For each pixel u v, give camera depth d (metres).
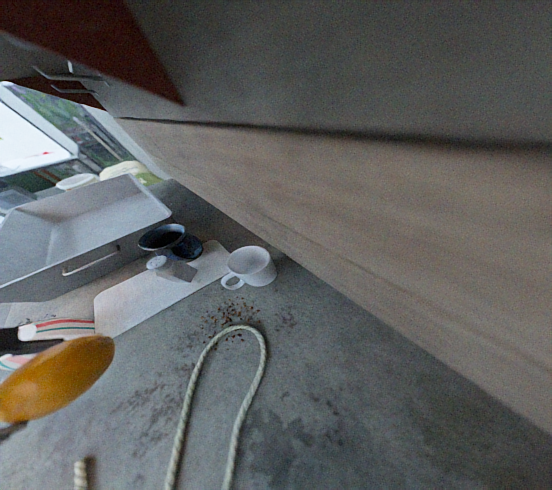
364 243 0.132
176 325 0.323
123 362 0.288
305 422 0.211
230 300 0.345
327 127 0.083
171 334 0.312
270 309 0.321
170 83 0.151
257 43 0.076
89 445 0.222
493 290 0.086
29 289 0.357
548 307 0.074
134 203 0.735
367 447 0.191
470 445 0.183
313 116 0.083
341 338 0.271
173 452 0.203
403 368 0.235
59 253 0.539
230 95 0.113
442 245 0.087
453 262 0.090
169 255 0.375
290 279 0.362
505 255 0.071
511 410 0.197
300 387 0.235
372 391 0.223
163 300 0.362
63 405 0.165
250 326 0.296
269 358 0.265
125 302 0.371
